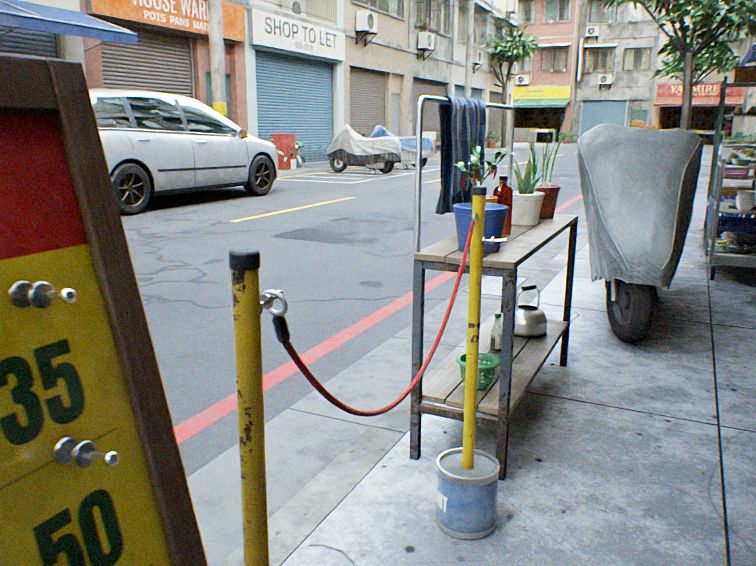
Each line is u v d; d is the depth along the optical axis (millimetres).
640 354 3196
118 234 593
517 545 1733
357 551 1704
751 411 2562
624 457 2199
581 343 3353
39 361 519
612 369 2996
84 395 551
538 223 2659
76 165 563
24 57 532
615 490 1998
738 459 2190
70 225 559
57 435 525
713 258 4701
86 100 579
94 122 584
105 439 564
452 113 2120
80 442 517
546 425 2430
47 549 506
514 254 2001
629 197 3183
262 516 848
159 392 614
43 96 543
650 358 3142
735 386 2808
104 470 560
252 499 836
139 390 593
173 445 621
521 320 2728
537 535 1776
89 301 566
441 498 1777
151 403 604
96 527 546
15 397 498
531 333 2724
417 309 2056
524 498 1952
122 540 567
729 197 5907
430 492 1981
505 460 2042
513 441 2305
